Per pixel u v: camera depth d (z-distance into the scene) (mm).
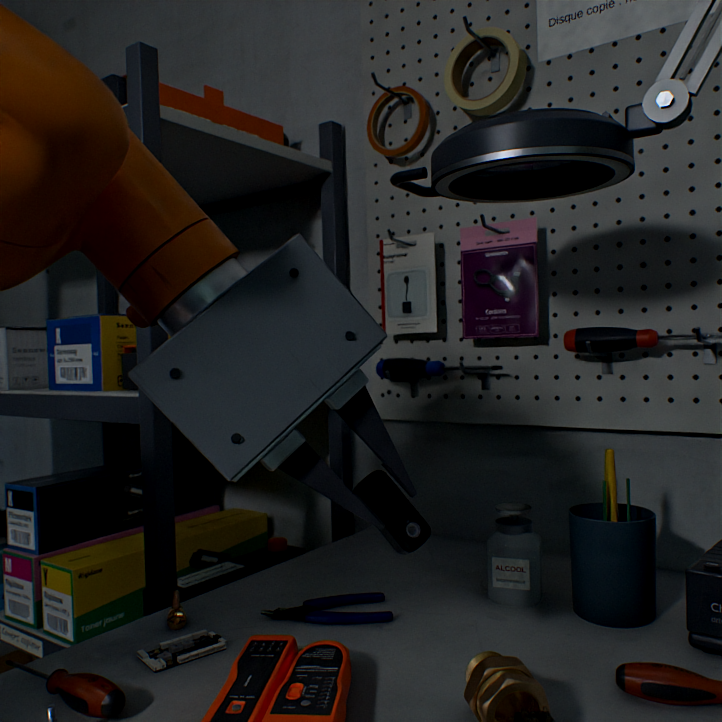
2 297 1625
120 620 885
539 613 650
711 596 546
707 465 741
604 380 783
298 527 1094
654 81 740
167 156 882
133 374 397
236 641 607
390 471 467
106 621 869
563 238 805
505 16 838
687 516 754
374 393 973
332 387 432
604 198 776
